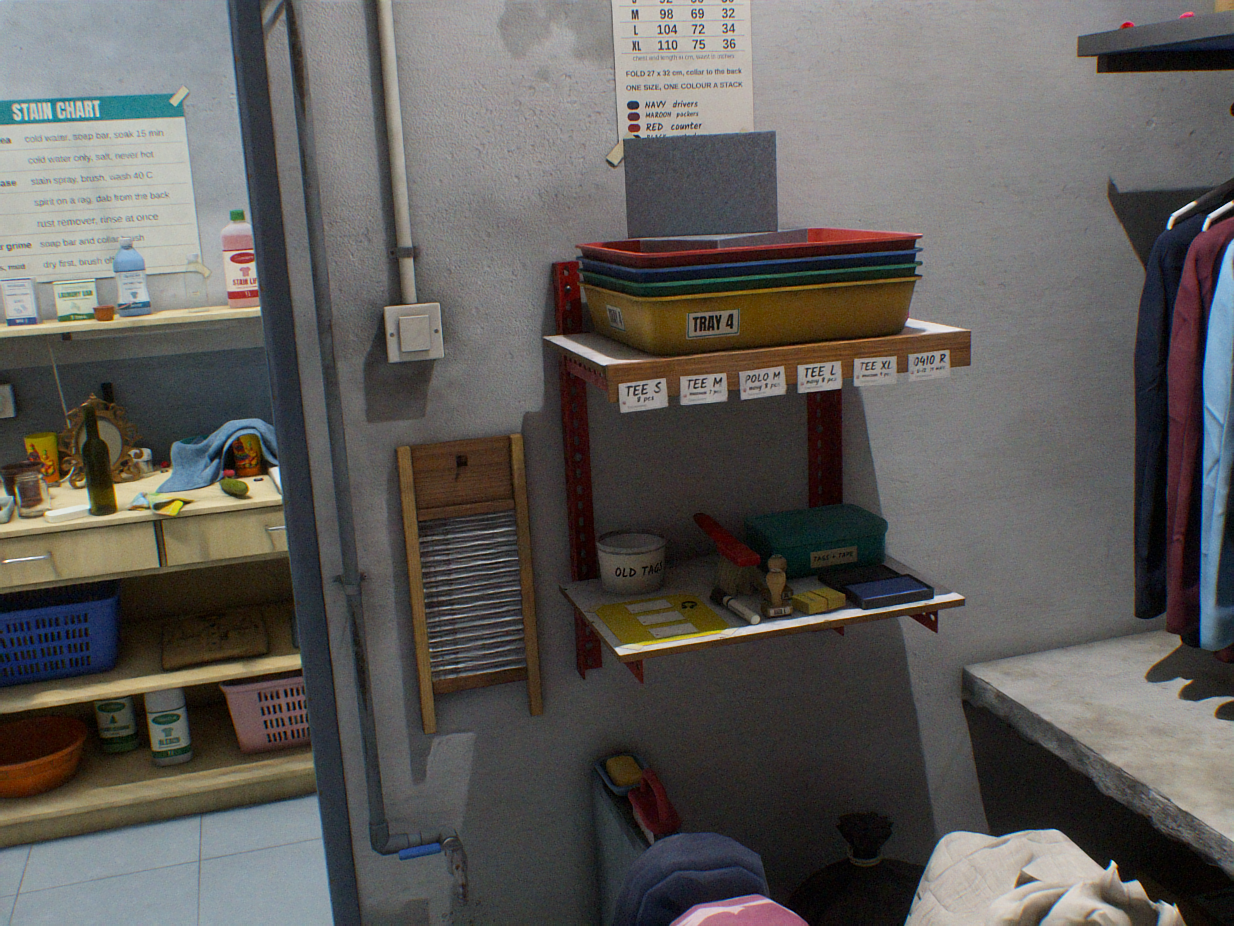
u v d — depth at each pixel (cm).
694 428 194.2
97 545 292.4
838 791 216.2
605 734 200.6
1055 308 209.0
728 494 198.3
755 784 210.9
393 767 191.2
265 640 323.8
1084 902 137.9
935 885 164.1
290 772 319.4
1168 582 195.4
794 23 185.5
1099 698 202.6
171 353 341.5
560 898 204.4
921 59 192.6
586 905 206.1
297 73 161.6
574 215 181.8
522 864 201.1
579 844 203.4
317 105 168.3
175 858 296.2
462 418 183.1
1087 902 138.1
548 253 181.8
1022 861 166.4
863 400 201.9
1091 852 236.2
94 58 320.9
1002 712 207.9
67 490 321.8
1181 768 178.4
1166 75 206.1
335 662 185.1
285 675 354.0
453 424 182.9
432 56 171.4
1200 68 192.4
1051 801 230.7
